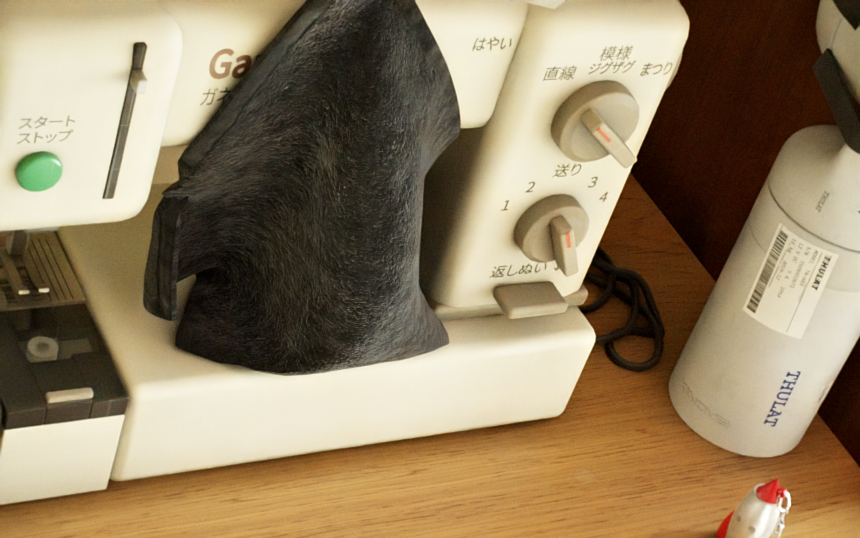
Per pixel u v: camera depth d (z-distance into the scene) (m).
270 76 0.940
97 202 0.944
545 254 1.090
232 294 1.069
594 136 1.019
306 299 1.023
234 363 1.037
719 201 1.390
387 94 0.955
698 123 1.403
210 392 1.032
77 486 1.037
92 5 0.891
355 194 0.974
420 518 1.106
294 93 0.957
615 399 1.232
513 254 1.102
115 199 0.948
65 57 0.877
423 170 1.000
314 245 1.005
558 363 1.148
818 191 1.101
